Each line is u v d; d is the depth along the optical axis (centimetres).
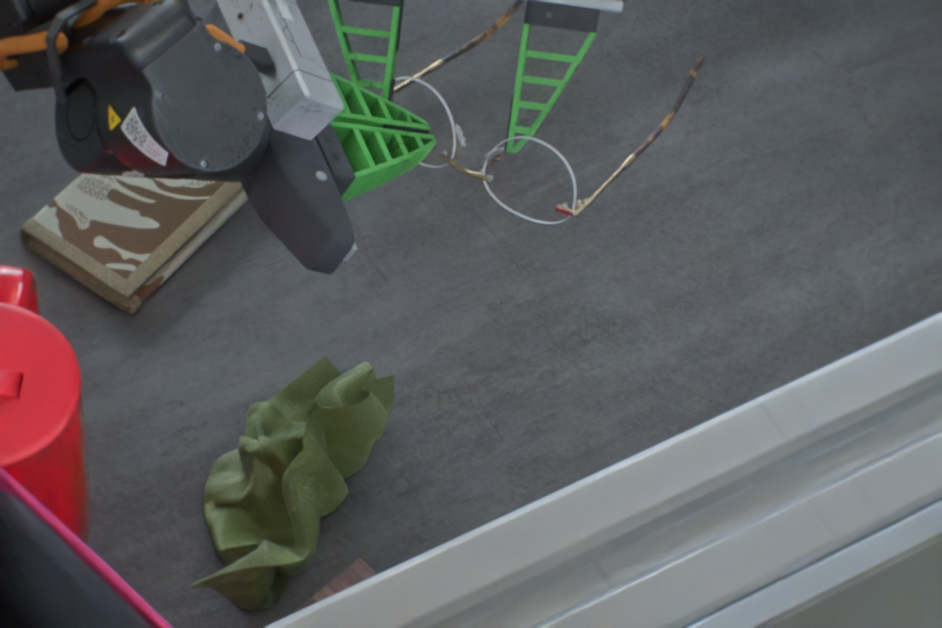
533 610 38.1
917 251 154.8
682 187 156.1
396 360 146.8
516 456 143.7
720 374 148.2
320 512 137.0
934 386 40.5
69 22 111.0
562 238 153.0
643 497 38.6
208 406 143.9
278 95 110.3
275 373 145.6
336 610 37.0
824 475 39.9
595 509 38.4
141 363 145.2
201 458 141.8
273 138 114.6
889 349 40.6
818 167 158.0
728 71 162.0
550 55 123.0
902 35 165.1
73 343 145.6
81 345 145.5
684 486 38.8
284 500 137.2
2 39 108.5
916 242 155.2
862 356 40.5
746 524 38.6
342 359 146.5
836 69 162.9
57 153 153.5
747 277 152.5
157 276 147.7
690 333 149.7
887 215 156.2
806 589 37.9
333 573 138.3
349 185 117.2
